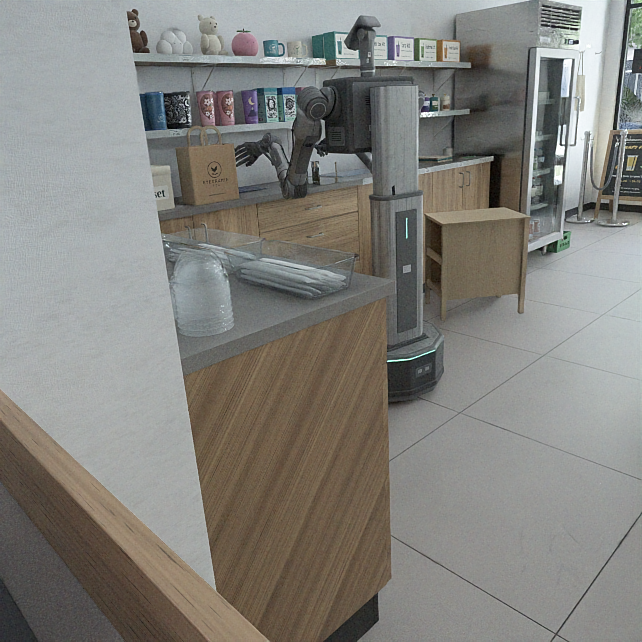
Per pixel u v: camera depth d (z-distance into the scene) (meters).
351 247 3.419
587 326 3.369
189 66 2.899
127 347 0.790
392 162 2.313
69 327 0.727
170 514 0.901
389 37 3.616
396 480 2.073
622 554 1.678
